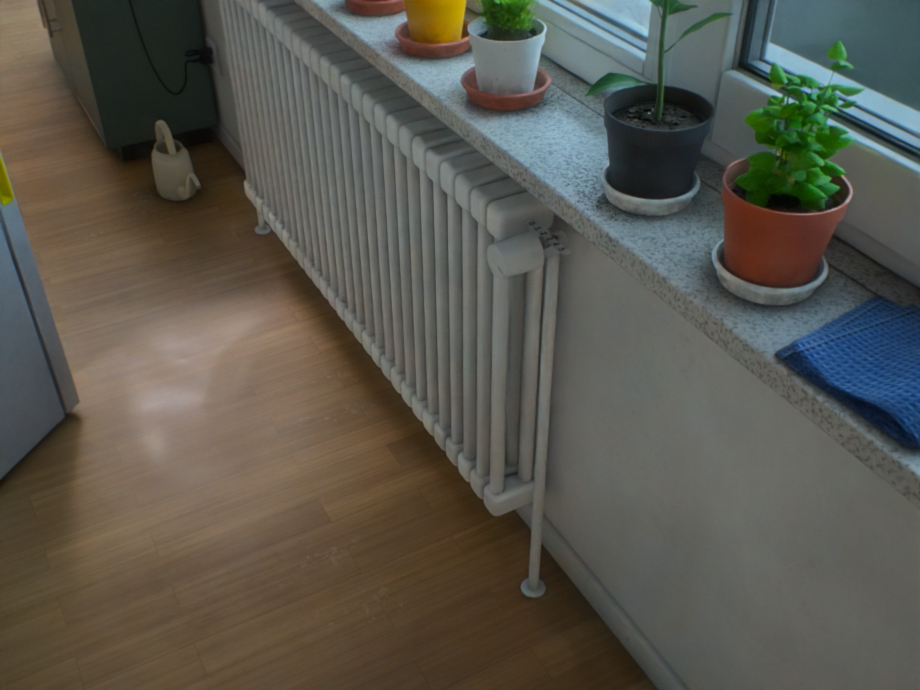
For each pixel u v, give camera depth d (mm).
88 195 2891
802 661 1252
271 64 2067
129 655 1665
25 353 1956
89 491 1962
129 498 1946
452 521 1893
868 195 959
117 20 2799
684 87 1149
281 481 1979
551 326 1400
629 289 1345
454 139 1522
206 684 1620
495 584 1775
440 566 1808
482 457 1693
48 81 3539
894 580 1061
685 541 1414
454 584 1776
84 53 2805
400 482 1975
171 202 2855
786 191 901
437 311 1660
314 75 1867
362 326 2068
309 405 2158
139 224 2761
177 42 2914
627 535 1563
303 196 2162
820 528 1143
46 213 2812
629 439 1467
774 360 882
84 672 1640
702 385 1263
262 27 2057
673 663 1557
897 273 983
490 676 1628
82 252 2650
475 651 1666
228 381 2224
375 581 1782
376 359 2019
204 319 2409
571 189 1125
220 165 3030
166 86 2969
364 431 2092
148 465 2017
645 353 1358
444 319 1665
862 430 810
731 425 1234
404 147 1558
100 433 2093
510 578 1785
